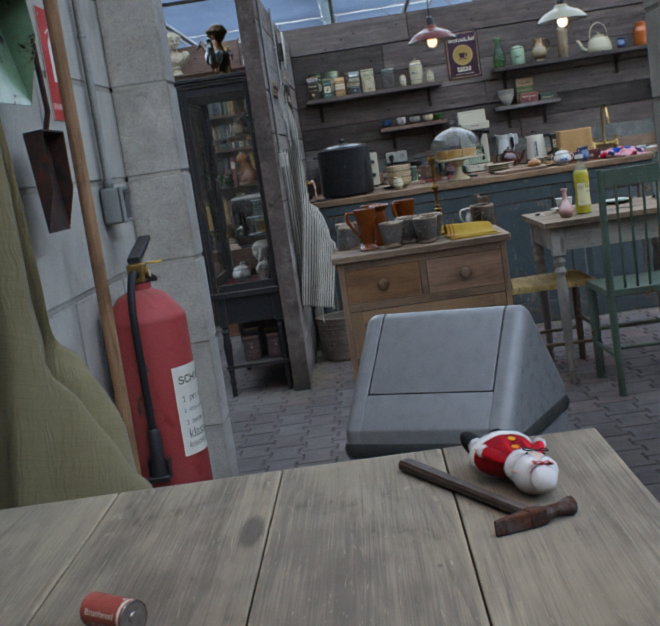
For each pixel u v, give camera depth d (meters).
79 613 0.892
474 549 0.899
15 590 0.967
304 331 6.057
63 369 1.443
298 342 5.843
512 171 6.749
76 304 1.994
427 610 0.797
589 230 5.015
